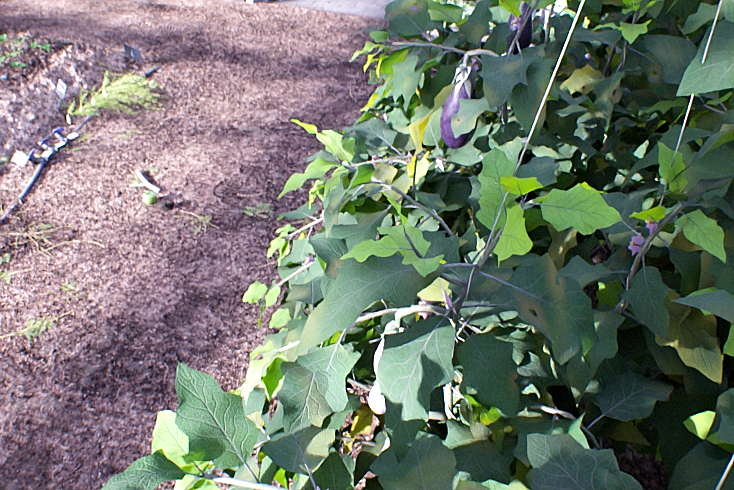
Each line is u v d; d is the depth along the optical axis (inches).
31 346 84.81
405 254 30.54
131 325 88.21
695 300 33.50
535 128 50.17
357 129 65.36
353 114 138.48
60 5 183.69
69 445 73.50
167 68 153.43
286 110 138.78
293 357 52.53
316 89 147.26
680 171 39.88
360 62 160.01
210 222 106.88
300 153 125.00
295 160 122.90
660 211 40.06
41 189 112.50
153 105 138.67
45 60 145.31
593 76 63.08
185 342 86.11
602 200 30.01
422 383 32.67
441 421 50.15
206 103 140.13
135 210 108.85
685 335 42.89
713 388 46.23
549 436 30.84
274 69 155.16
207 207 110.25
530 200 67.74
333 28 177.19
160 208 108.47
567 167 61.87
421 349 33.65
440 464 33.49
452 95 56.85
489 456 38.94
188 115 135.59
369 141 63.76
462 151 64.49
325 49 165.50
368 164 41.50
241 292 94.06
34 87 135.09
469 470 38.36
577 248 60.71
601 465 28.61
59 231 103.68
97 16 177.90
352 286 32.41
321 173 45.06
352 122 135.52
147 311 90.35
